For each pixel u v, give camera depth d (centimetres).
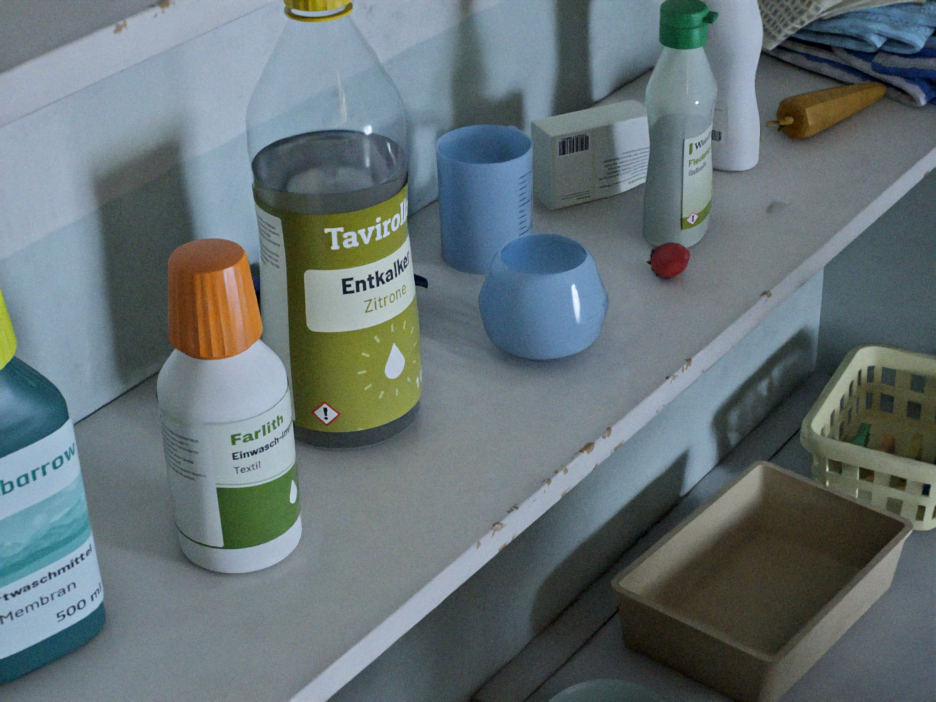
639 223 117.1
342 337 90.8
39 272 92.0
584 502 153.7
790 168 124.0
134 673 79.8
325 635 82.0
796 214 117.9
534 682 148.5
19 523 75.6
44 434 74.9
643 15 136.6
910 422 178.5
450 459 94.2
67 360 95.8
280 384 82.6
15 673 78.9
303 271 89.2
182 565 86.7
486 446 95.2
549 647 152.4
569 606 157.1
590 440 95.5
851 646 151.4
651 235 113.8
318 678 79.5
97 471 93.7
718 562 161.4
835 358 188.3
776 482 163.0
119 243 96.4
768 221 117.1
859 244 179.9
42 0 59.4
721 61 119.6
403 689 137.5
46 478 75.8
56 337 94.5
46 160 90.0
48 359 94.5
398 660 135.5
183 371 81.2
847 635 152.6
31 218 90.4
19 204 89.3
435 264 112.7
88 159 92.5
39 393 74.5
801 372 187.5
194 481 83.0
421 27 113.4
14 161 88.1
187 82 97.0
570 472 93.9
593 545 157.9
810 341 186.9
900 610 155.3
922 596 156.9
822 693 146.3
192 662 80.4
